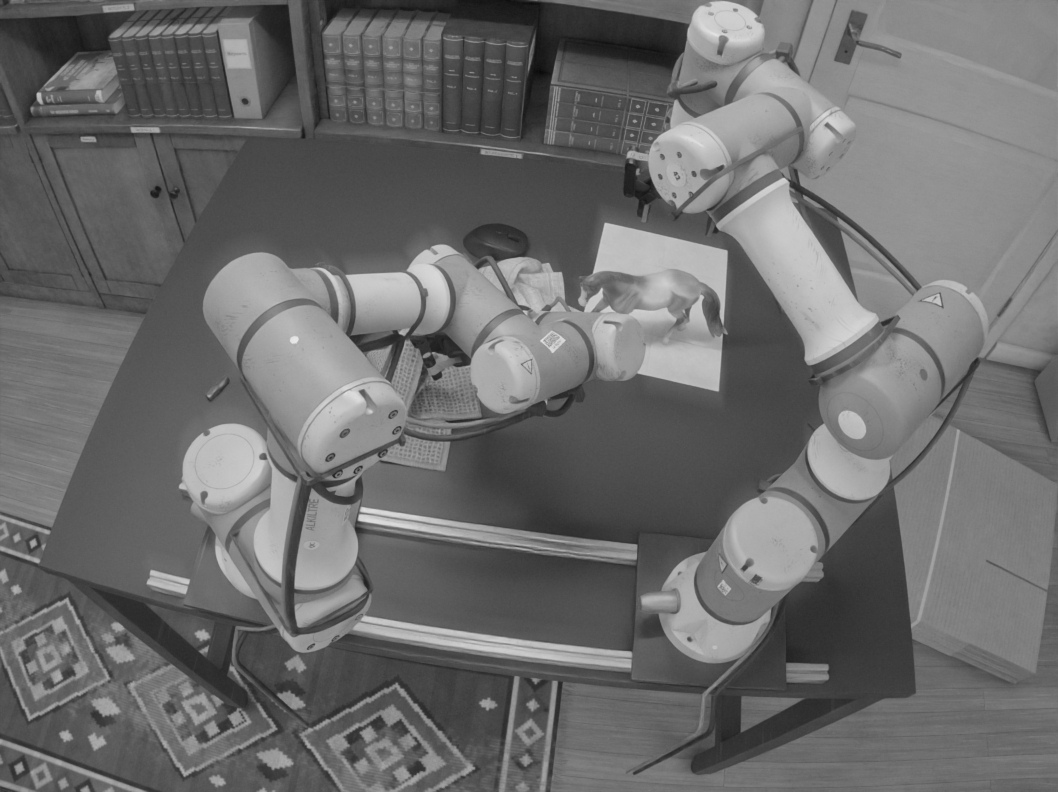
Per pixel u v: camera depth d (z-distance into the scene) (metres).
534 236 1.183
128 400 0.942
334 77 1.437
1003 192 1.791
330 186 1.223
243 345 0.477
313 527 0.536
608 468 0.946
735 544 0.644
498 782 1.472
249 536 0.621
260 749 1.454
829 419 0.515
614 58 1.505
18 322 2.084
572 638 0.813
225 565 0.753
